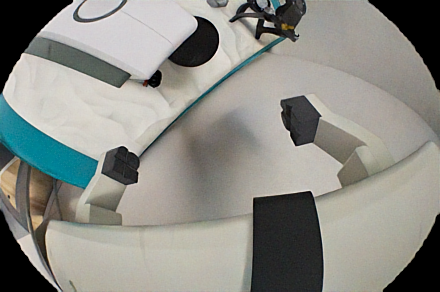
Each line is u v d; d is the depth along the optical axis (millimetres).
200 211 328
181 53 201
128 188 420
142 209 372
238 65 307
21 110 77
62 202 529
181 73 231
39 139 123
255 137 374
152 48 60
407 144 221
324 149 61
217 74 280
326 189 269
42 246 268
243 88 469
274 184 309
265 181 318
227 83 505
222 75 289
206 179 361
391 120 266
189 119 471
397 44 108
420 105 186
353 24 190
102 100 171
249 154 358
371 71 294
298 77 429
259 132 377
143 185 408
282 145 344
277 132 363
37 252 121
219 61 263
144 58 61
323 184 276
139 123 234
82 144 180
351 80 364
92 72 54
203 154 396
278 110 391
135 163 82
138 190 405
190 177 376
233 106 443
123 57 54
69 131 156
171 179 389
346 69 369
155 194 382
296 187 292
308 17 277
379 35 147
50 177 591
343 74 384
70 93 132
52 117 126
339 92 359
